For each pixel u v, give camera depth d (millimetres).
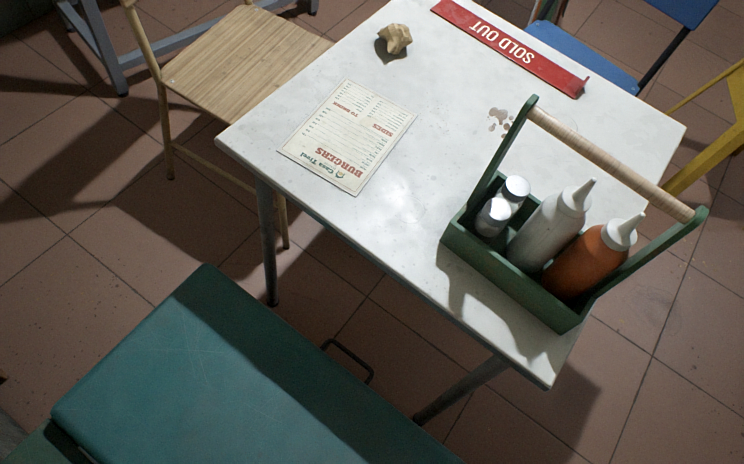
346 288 1504
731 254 1771
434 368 1422
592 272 639
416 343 1451
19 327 1322
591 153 552
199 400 864
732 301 1674
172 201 1566
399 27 913
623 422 1422
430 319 1493
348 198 776
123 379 863
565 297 710
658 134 942
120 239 1481
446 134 868
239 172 1652
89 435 815
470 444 1335
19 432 1165
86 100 1708
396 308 1495
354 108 864
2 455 939
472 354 1458
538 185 841
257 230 1558
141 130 1680
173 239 1504
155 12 1959
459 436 1342
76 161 1588
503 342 696
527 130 900
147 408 846
